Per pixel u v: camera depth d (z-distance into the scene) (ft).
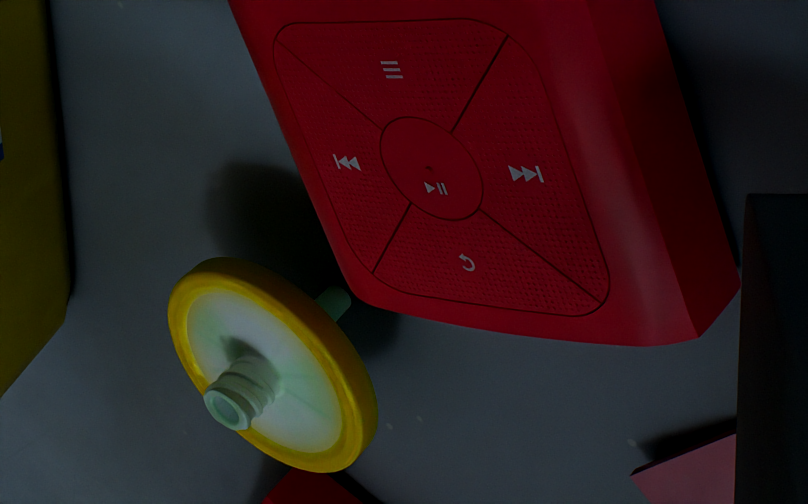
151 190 0.796
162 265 0.830
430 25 0.535
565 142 0.528
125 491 1.010
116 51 0.749
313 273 0.745
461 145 0.558
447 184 0.574
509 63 0.523
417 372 0.735
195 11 0.693
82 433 1.004
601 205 0.534
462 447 0.745
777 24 0.507
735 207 0.559
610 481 0.688
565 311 0.572
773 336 0.307
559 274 0.563
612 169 0.526
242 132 0.720
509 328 0.597
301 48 0.586
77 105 0.797
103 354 0.927
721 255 0.557
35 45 0.748
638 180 0.526
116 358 0.920
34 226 0.816
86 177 0.830
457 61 0.537
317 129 0.607
